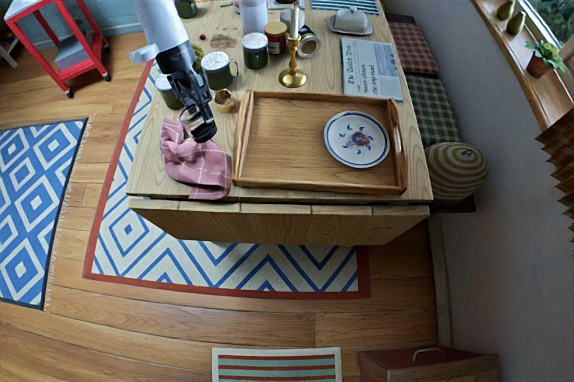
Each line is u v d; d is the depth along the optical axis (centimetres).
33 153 163.3
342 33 96.1
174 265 135.2
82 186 153.4
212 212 72.4
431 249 138.7
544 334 60.4
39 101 185.0
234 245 140.0
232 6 104.4
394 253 138.7
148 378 112.0
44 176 155.6
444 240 128.6
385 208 72.2
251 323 125.0
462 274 110.3
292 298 129.7
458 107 117.0
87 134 169.2
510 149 83.7
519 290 74.7
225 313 126.7
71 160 160.5
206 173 69.6
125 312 124.8
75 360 112.3
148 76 189.2
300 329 124.0
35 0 113.6
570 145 48.7
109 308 125.1
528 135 74.5
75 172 157.4
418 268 135.3
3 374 103.1
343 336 122.5
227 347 120.1
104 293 128.2
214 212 72.4
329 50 92.3
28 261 132.0
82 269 132.8
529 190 74.3
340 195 70.2
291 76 83.8
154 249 138.3
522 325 70.3
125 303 126.7
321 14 101.7
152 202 72.5
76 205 148.2
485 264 95.1
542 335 61.0
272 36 82.6
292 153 74.1
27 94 189.5
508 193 84.7
